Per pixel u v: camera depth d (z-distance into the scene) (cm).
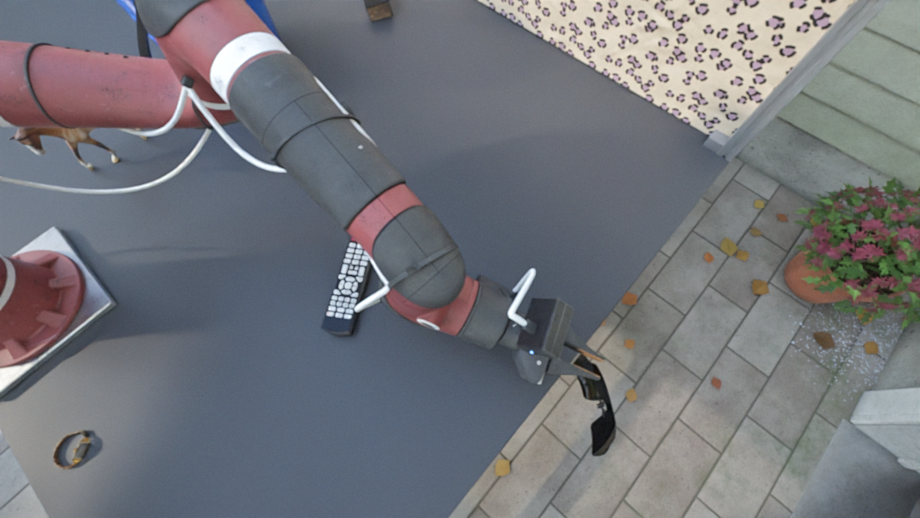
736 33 65.5
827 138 133.9
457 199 78.3
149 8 41.6
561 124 84.5
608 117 84.8
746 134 73.8
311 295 71.7
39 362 67.7
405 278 41.2
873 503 115.7
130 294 72.9
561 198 77.6
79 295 70.7
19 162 85.2
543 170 80.2
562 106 86.3
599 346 135.8
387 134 84.9
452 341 67.7
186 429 63.7
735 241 148.9
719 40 68.0
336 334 67.1
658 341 135.8
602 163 80.4
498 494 120.1
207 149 84.9
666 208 76.1
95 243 77.1
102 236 77.7
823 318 137.0
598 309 69.0
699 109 79.3
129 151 85.4
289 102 39.9
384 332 68.7
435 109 87.1
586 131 83.6
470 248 74.2
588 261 72.5
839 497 116.5
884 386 124.6
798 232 149.4
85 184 82.5
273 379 66.3
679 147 81.3
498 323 53.6
